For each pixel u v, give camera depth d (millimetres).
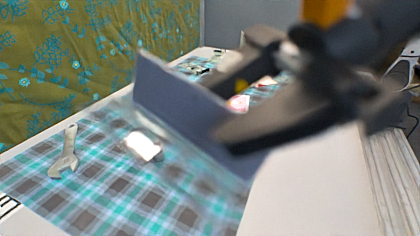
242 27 1463
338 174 477
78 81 627
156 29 884
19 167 464
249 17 1409
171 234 355
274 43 171
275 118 124
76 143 534
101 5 632
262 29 197
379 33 135
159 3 860
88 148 512
